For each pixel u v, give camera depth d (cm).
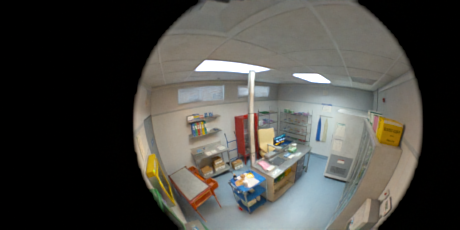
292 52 103.2
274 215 187.1
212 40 59.1
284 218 178.7
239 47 85.5
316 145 448.3
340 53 83.3
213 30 44.3
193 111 249.7
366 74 123.3
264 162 247.3
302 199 235.6
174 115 202.3
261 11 34.2
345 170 269.7
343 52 77.4
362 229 44.5
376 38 32.3
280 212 196.4
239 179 190.8
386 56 46.3
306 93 438.0
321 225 147.0
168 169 182.6
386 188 63.8
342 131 266.5
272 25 51.1
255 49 95.1
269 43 81.5
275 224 161.6
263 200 217.7
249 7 31.0
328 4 23.1
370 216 48.3
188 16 19.0
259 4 28.8
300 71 202.7
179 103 211.9
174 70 97.4
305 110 453.6
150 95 122.4
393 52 33.2
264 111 443.9
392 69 60.7
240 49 91.0
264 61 142.4
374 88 215.5
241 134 356.6
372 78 131.8
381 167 74.2
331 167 296.3
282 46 88.1
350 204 96.9
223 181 279.4
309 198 236.8
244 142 359.0
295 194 255.0
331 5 22.9
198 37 46.7
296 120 485.2
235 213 178.1
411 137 42.4
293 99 476.5
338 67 132.4
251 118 211.8
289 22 46.8
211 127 303.9
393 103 101.0
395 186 45.6
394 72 64.1
